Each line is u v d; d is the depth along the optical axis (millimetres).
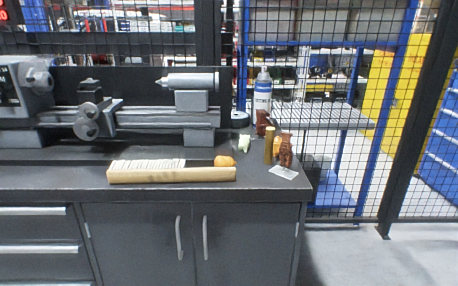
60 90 986
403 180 1513
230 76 971
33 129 859
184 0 3382
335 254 1547
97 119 815
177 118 863
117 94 995
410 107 1360
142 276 845
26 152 858
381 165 2520
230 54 1306
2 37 1265
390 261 1503
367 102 3055
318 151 2790
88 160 779
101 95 820
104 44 1218
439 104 2053
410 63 2344
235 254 808
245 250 802
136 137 973
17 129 858
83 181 710
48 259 810
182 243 787
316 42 1287
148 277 847
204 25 1165
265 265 829
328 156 2686
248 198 696
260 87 993
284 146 712
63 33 1264
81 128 804
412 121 1372
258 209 737
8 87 781
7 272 832
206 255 760
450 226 1765
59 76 965
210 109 915
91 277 844
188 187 687
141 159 782
